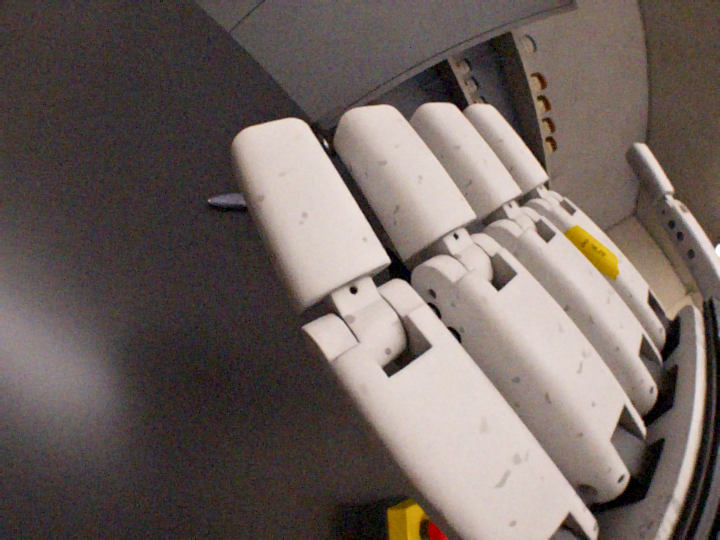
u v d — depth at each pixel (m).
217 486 0.106
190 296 0.161
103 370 0.088
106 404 0.080
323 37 0.547
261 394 0.175
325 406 0.225
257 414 0.163
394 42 0.565
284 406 0.187
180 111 0.209
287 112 0.455
